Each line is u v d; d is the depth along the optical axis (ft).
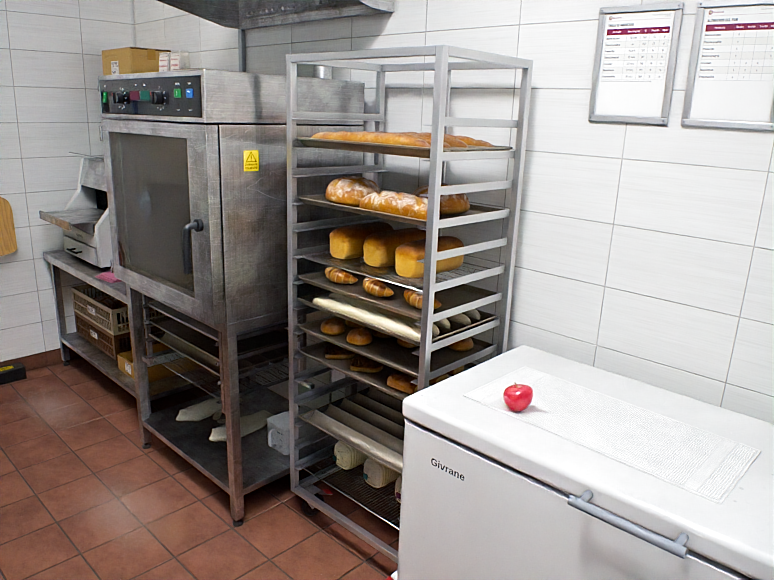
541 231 6.727
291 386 7.596
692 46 5.292
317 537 7.792
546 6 6.198
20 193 11.438
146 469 9.096
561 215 6.524
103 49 11.938
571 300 6.625
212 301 6.918
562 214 6.514
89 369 12.457
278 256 7.441
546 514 4.534
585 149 6.202
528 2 6.326
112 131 7.975
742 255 5.362
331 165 7.731
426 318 5.817
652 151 5.743
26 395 11.216
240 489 7.815
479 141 6.429
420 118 7.606
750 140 5.149
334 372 9.734
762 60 4.958
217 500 8.449
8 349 11.883
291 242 7.063
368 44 7.976
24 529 7.644
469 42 6.913
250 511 8.248
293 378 7.546
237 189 6.813
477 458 4.908
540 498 4.546
